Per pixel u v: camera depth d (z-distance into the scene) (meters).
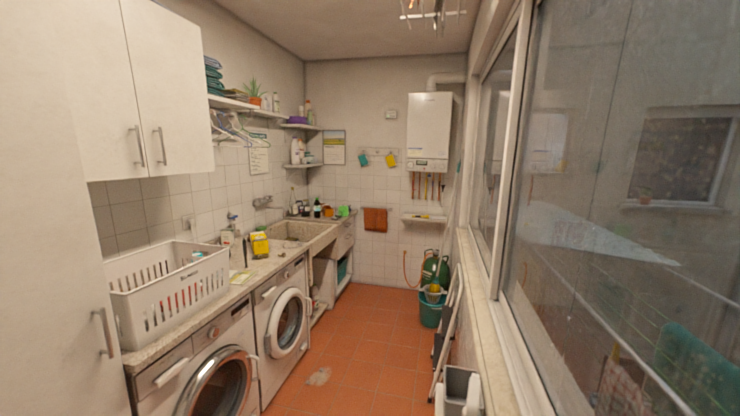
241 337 1.460
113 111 1.046
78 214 0.765
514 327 0.940
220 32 1.918
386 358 2.190
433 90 2.611
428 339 2.422
